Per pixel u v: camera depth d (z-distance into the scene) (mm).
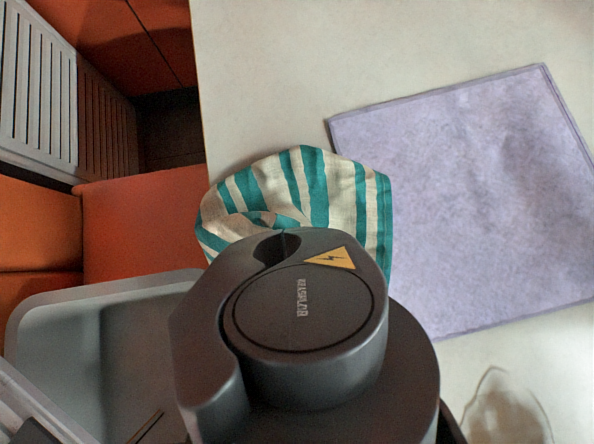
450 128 268
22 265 460
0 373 233
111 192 593
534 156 259
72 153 706
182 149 1100
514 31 291
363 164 264
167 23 773
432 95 275
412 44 293
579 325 233
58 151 660
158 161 1094
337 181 251
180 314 60
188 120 1124
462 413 224
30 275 469
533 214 248
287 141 277
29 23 638
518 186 254
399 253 246
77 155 719
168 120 1128
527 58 284
